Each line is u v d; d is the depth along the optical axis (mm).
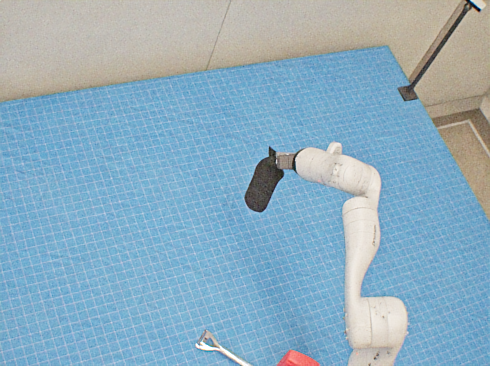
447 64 3291
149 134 2255
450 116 3691
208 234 2127
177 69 2503
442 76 3376
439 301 2217
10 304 1863
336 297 2130
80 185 2099
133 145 2219
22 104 2190
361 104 2560
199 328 1969
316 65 2600
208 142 2299
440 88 3480
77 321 1888
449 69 3343
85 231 2028
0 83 2191
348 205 1443
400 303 1306
